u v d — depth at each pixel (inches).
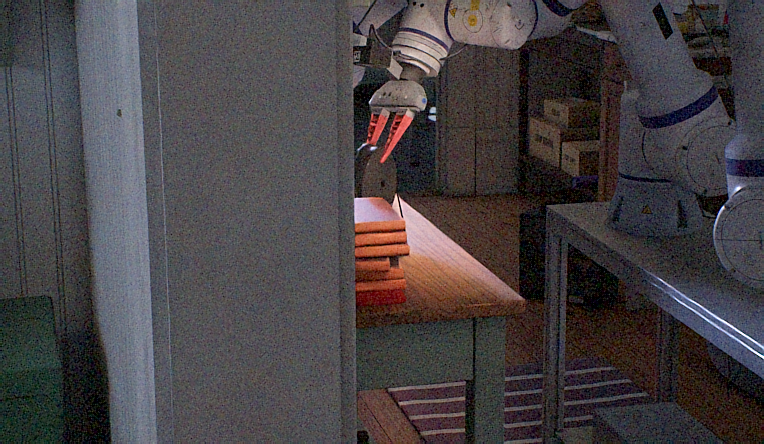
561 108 237.64
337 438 50.43
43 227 100.02
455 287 87.83
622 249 111.98
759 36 82.69
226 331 48.43
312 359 49.49
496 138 251.44
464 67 247.13
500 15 94.96
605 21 235.12
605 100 207.10
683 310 100.39
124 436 75.06
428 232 101.16
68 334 102.27
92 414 104.11
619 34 106.31
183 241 47.31
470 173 251.52
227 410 49.11
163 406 48.80
